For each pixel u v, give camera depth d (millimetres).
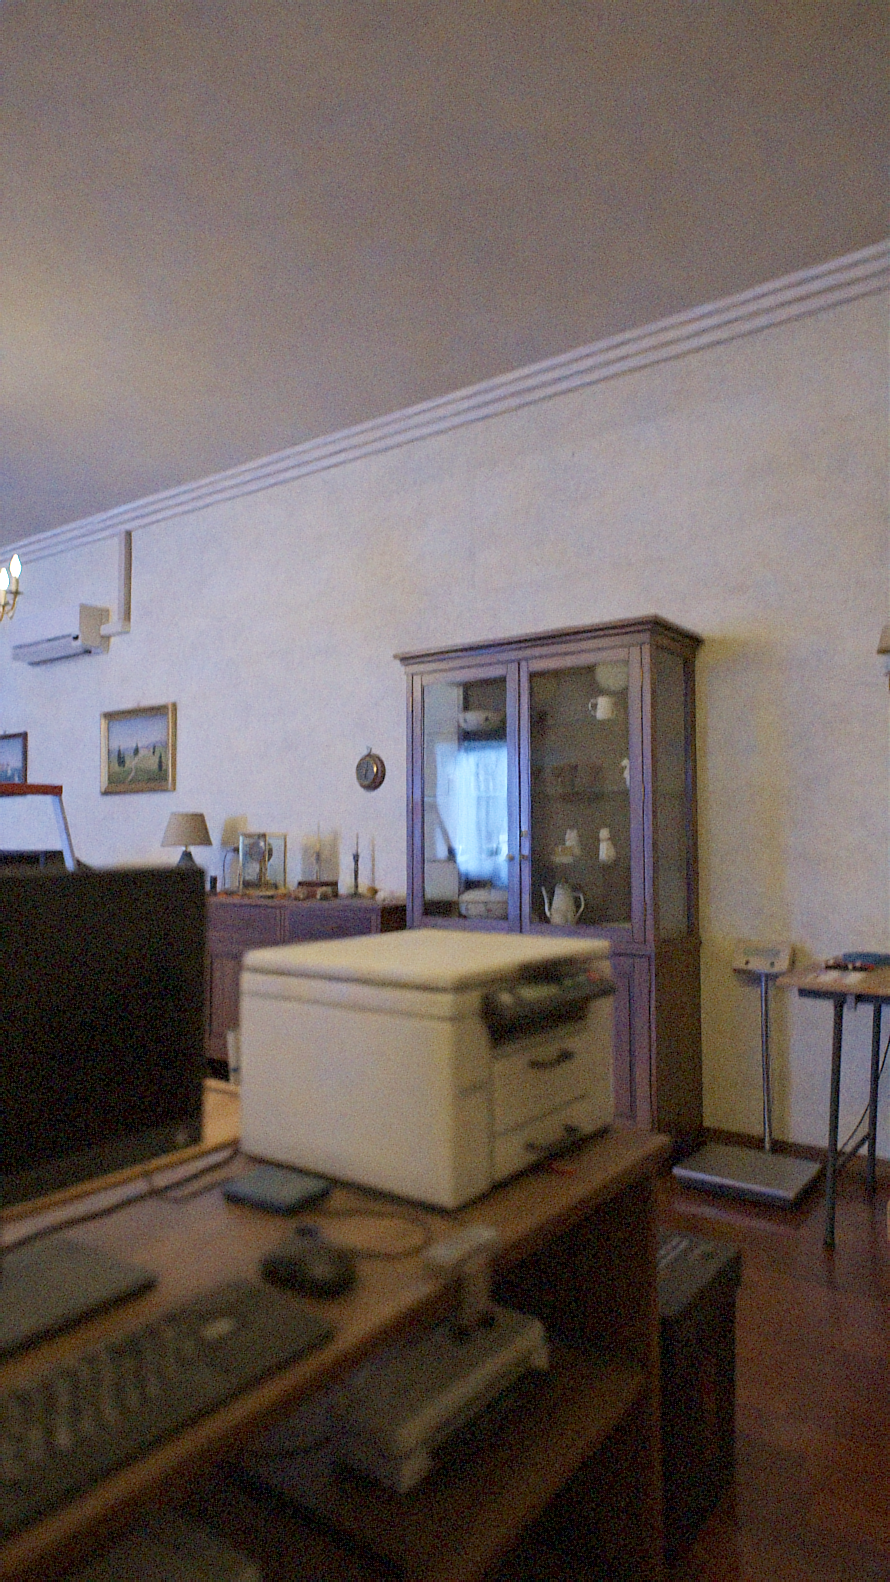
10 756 6513
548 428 4104
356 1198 1170
